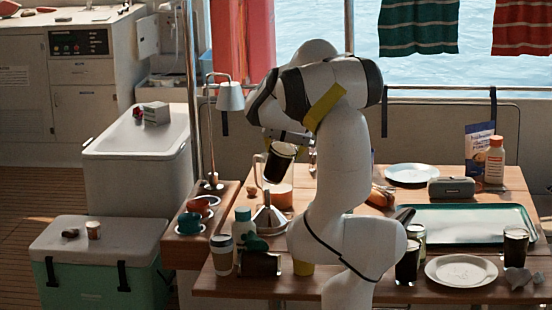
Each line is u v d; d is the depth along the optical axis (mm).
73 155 5343
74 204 4727
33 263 3334
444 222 2510
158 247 3397
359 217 1712
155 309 3381
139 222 3552
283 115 2004
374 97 1644
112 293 3327
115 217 3611
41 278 3354
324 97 1607
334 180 1615
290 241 1721
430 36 3400
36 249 3314
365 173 1621
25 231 4371
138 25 5345
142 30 5405
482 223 2489
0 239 4274
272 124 2022
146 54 5488
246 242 2213
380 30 3429
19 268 3941
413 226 2233
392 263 1694
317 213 1675
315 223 1681
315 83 1608
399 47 3434
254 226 2267
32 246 3336
